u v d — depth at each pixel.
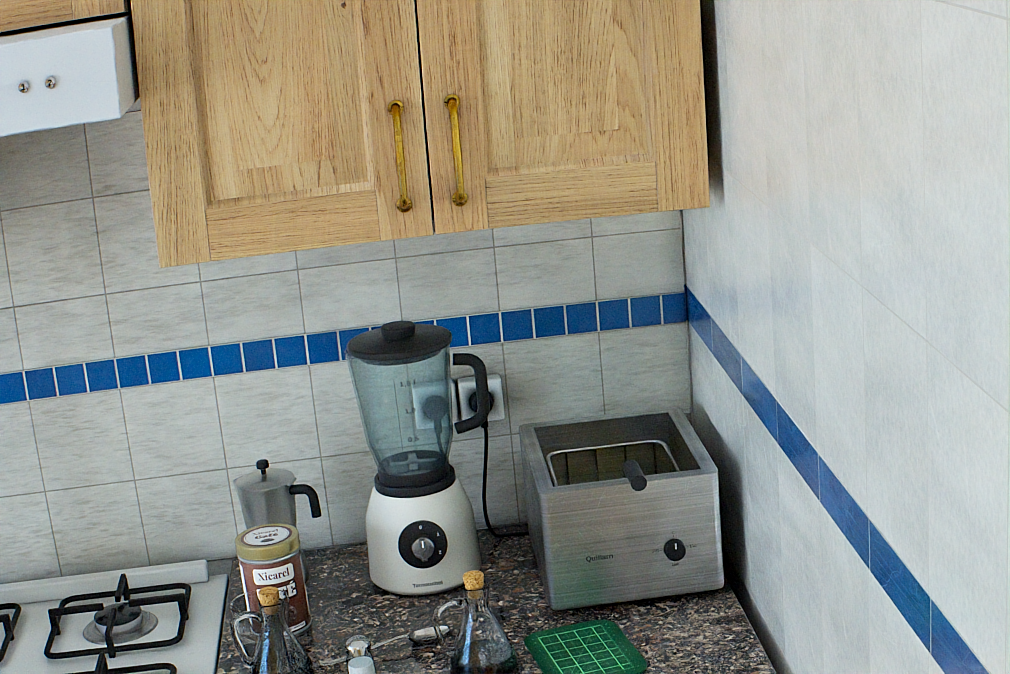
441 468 2.459
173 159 2.092
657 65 2.198
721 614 2.386
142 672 2.295
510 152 2.199
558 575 2.366
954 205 1.373
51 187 2.375
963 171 1.341
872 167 1.588
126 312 2.466
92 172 2.383
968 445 1.415
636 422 2.613
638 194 2.252
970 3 1.272
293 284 2.514
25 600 2.518
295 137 2.122
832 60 1.676
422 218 2.196
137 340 2.484
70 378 2.475
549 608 2.425
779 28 1.873
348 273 2.529
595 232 2.596
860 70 1.585
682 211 2.620
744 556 2.455
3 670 2.305
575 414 2.687
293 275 2.510
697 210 2.495
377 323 2.565
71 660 2.334
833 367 1.824
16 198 2.366
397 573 2.458
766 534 2.282
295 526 2.514
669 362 2.694
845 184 1.688
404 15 2.101
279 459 2.600
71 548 2.566
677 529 2.384
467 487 2.687
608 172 2.232
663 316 2.663
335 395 2.587
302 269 2.510
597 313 2.637
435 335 2.413
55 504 2.537
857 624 1.855
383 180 2.167
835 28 1.650
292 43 2.080
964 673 1.493
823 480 1.925
